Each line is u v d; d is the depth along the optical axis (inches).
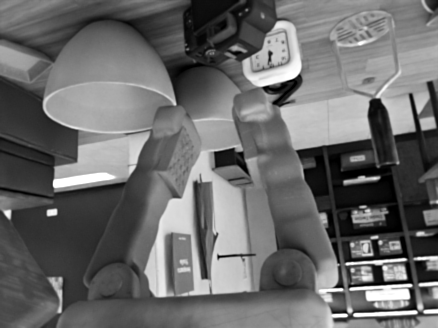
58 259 227.35
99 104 24.18
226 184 164.18
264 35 18.30
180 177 7.17
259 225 195.81
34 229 237.35
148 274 87.25
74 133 32.61
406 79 31.11
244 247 180.11
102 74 17.76
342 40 24.49
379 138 21.21
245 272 174.13
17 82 26.63
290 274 4.75
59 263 226.54
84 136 38.38
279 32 22.19
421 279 167.90
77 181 214.84
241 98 6.97
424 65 28.90
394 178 168.10
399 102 134.98
